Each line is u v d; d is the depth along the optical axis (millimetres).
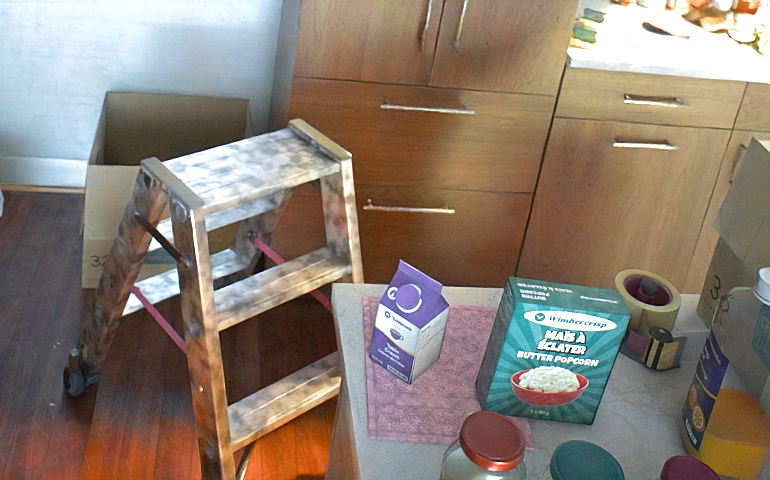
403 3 2293
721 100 2545
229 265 2301
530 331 1067
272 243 2493
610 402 1170
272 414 1852
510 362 1081
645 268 2724
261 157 1950
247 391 2279
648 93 2500
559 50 2409
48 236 2759
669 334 1237
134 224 1894
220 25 2897
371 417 1078
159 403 2199
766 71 2520
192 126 2947
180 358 2353
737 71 2487
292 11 2487
